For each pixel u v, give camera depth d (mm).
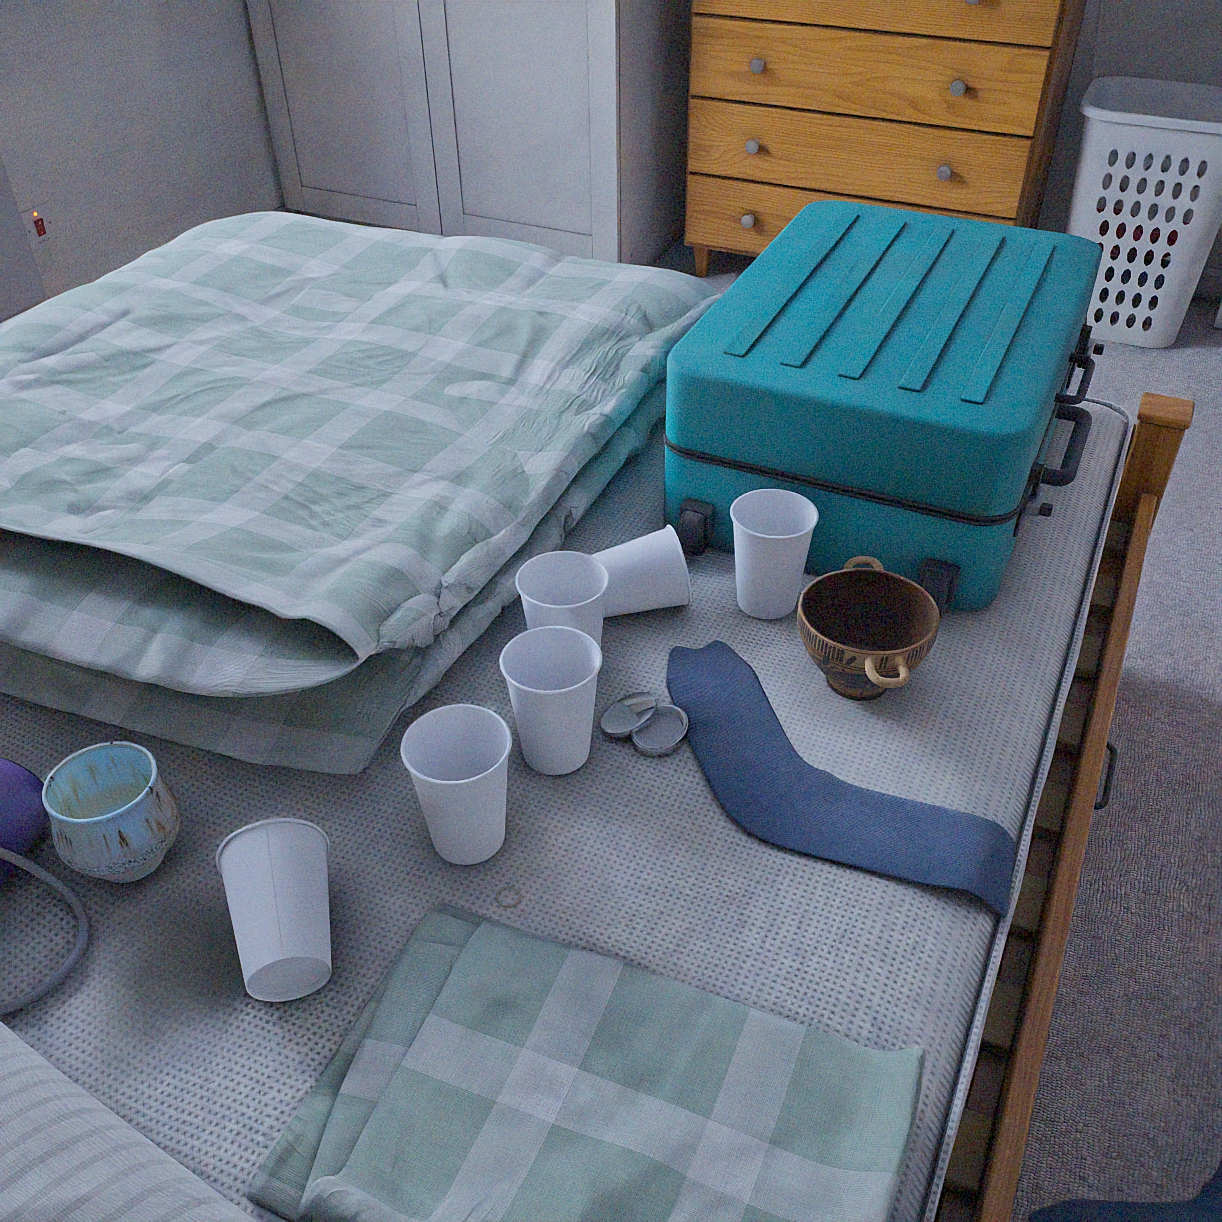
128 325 1458
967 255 1390
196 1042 844
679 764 1050
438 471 1224
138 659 968
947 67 2535
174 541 1073
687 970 885
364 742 1003
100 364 1406
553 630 1025
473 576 1090
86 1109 699
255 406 1328
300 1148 769
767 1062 809
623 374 1394
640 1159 756
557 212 2981
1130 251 2694
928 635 1039
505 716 1097
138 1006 868
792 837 977
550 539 1237
